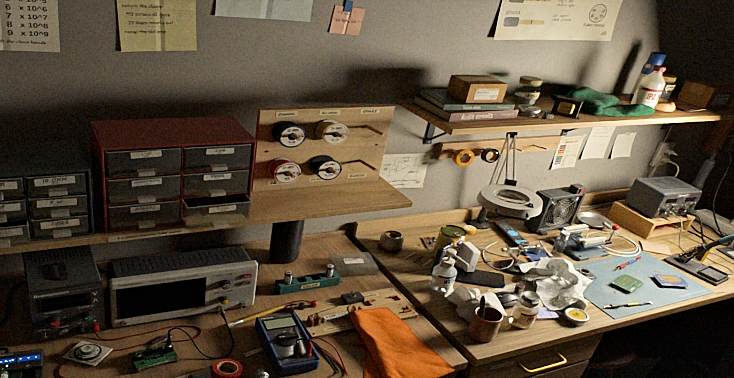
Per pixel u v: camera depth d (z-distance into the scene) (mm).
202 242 1637
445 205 1971
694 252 1876
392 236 1797
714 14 2016
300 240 1629
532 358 1529
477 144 1852
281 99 1499
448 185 1925
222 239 1661
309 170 1474
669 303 1700
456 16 1584
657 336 2379
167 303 1339
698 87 1977
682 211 2075
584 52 1856
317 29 1437
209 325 1379
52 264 1287
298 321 1375
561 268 1756
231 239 1674
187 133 1208
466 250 1704
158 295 1316
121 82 1310
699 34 2040
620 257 1913
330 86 1538
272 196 1428
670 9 1913
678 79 2126
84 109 1308
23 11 1156
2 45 1173
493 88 1549
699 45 2072
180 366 1250
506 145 1909
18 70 1210
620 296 1702
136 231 1212
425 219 1926
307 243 1762
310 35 1438
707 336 2802
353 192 1502
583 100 1738
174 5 1267
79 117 1313
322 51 1474
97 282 1248
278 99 1496
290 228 1580
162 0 1252
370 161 1540
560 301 1616
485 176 1976
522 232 1994
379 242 1791
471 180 1958
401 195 1520
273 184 1450
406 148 1763
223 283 1359
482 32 1649
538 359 1546
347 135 1408
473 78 1570
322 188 1501
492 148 1839
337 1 1419
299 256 1693
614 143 2169
